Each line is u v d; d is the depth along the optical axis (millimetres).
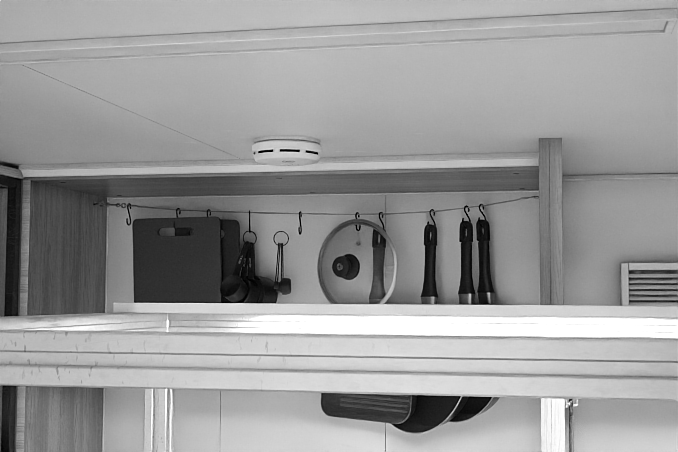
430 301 2310
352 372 718
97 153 2034
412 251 2430
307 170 2092
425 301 2320
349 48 1118
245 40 1086
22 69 1280
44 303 2281
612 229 2337
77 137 1829
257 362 740
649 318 1603
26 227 2220
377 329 1685
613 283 2329
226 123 1674
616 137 1800
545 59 1213
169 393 1774
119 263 2583
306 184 2284
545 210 1801
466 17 1033
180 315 1753
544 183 1804
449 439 2382
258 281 2406
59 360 770
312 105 1512
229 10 1011
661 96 1432
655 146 1905
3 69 1281
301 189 2391
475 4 987
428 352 707
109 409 2563
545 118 1613
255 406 2485
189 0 978
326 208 2481
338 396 2404
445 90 1398
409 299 2424
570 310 1494
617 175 2331
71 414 2401
